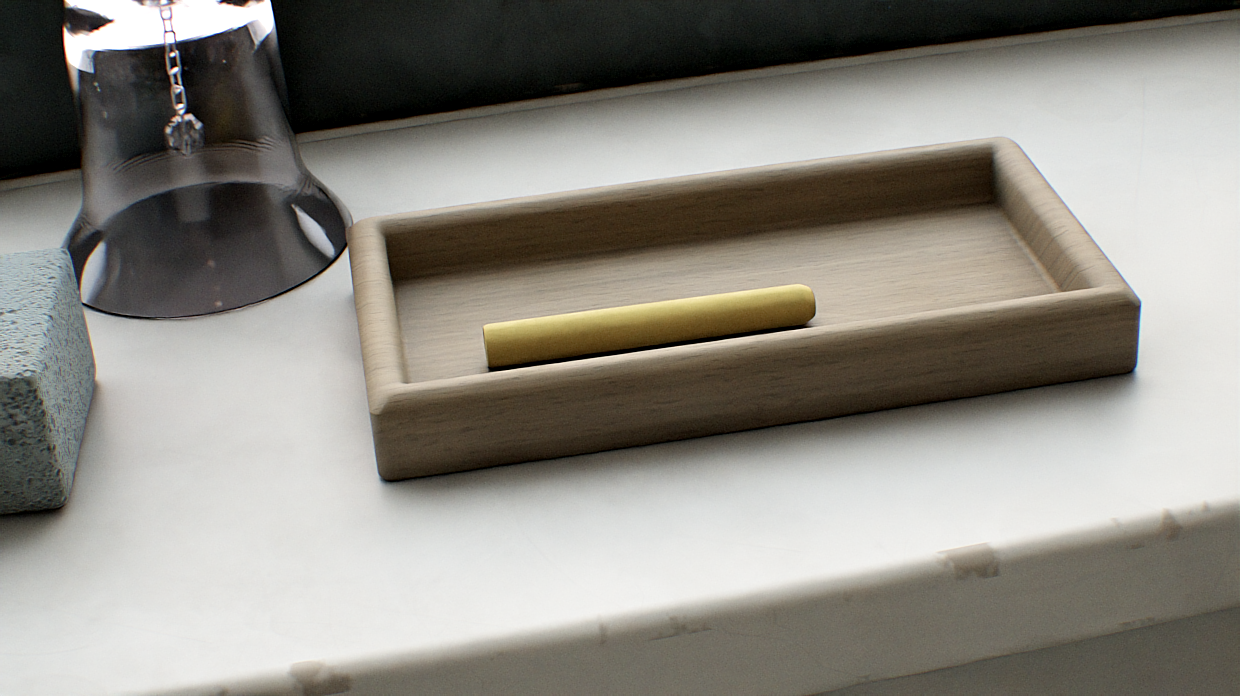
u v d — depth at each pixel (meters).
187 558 0.435
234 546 0.438
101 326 0.523
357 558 0.432
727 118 0.605
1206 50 0.631
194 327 0.520
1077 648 0.474
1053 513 0.430
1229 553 0.432
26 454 0.442
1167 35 0.642
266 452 0.469
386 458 0.452
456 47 0.612
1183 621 0.477
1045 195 0.509
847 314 0.493
